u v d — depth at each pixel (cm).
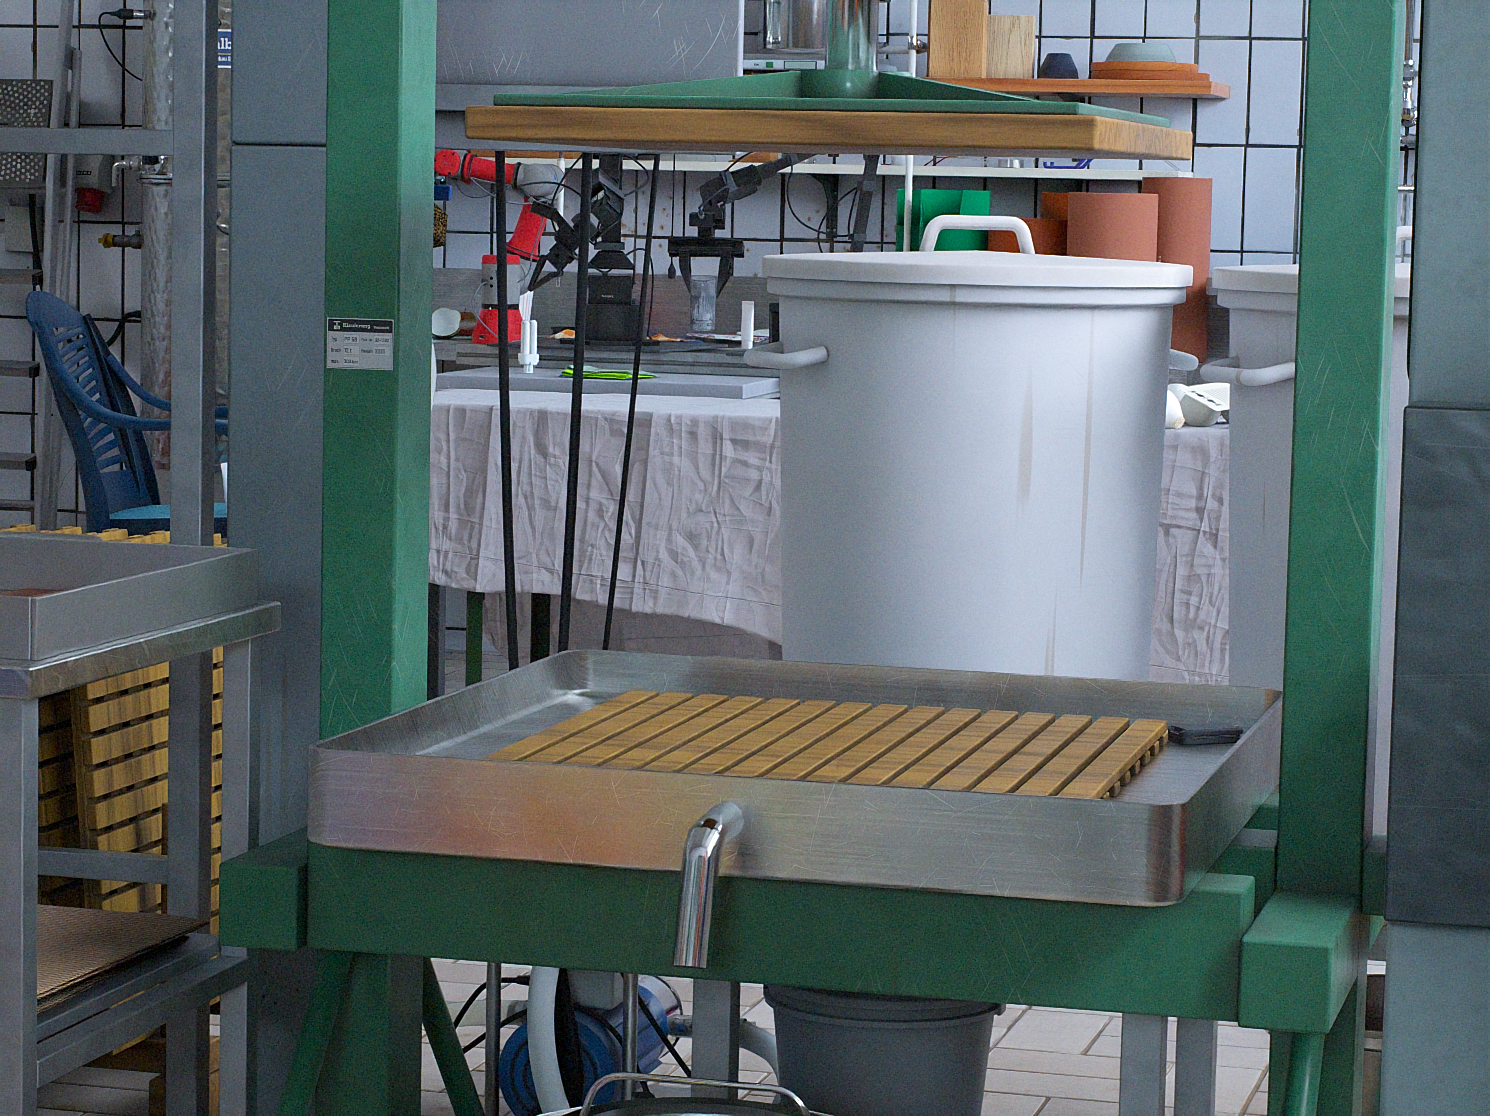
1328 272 336.8
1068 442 406.3
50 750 439.7
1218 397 636.4
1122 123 330.1
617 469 643.8
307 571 420.7
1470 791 91.2
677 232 902.3
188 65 419.1
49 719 439.7
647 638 698.2
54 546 368.5
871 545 409.4
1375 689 345.6
